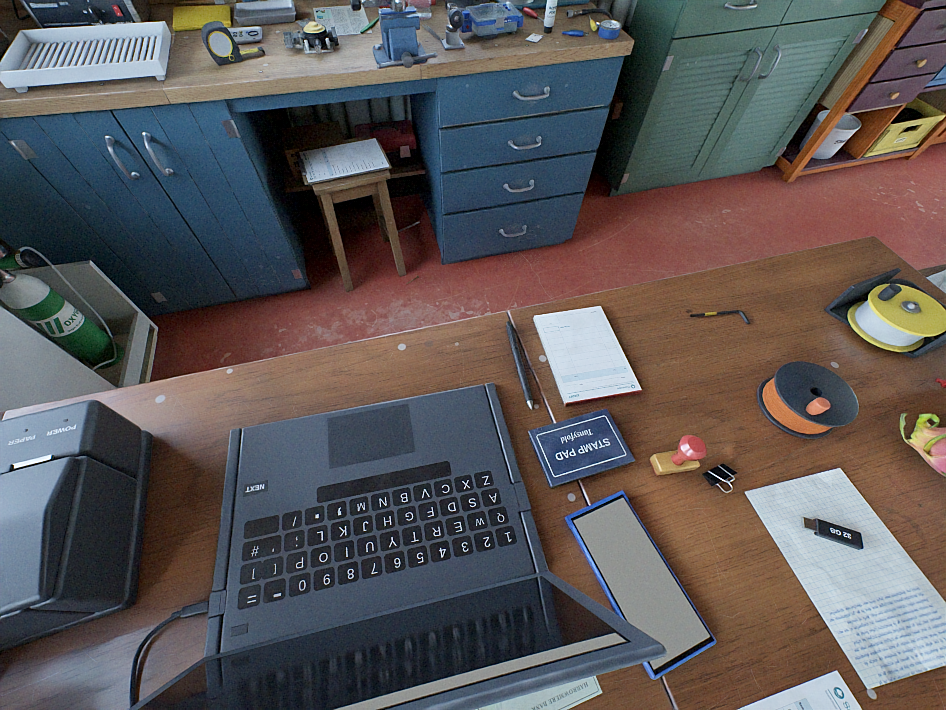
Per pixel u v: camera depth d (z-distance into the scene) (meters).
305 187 1.833
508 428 0.527
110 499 0.417
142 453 0.486
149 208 1.393
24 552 0.337
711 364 0.585
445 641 0.280
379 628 0.345
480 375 0.570
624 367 0.571
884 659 0.403
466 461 0.488
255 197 1.451
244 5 1.415
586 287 1.950
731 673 0.395
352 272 1.986
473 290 1.932
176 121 1.215
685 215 2.246
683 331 0.616
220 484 0.485
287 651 0.339
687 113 1.981
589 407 0.545
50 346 1.160
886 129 2.290
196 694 0.288
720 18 1.668
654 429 0.529
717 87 1.911
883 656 0.404
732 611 0.422
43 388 1.110
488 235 1.866
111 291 1.516
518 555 0.433
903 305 0.581
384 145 1.827
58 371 1.168
